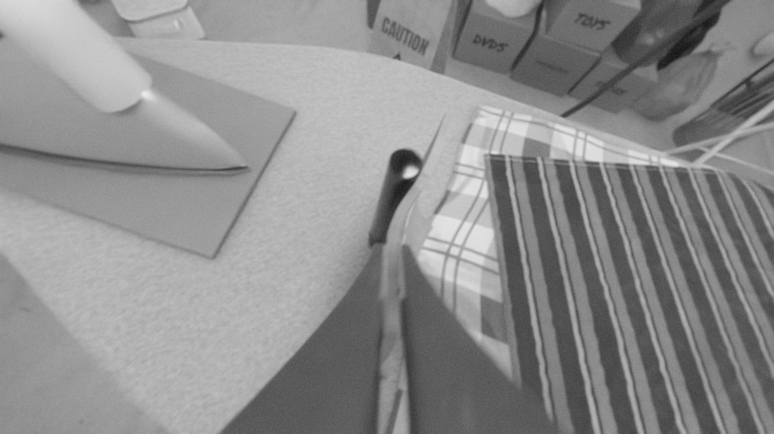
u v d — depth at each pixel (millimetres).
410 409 55
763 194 325
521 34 1383
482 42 1465
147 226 223
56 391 867
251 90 287
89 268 213
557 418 217
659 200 303
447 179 280
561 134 318
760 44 1907
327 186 261
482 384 56
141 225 222
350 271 237
